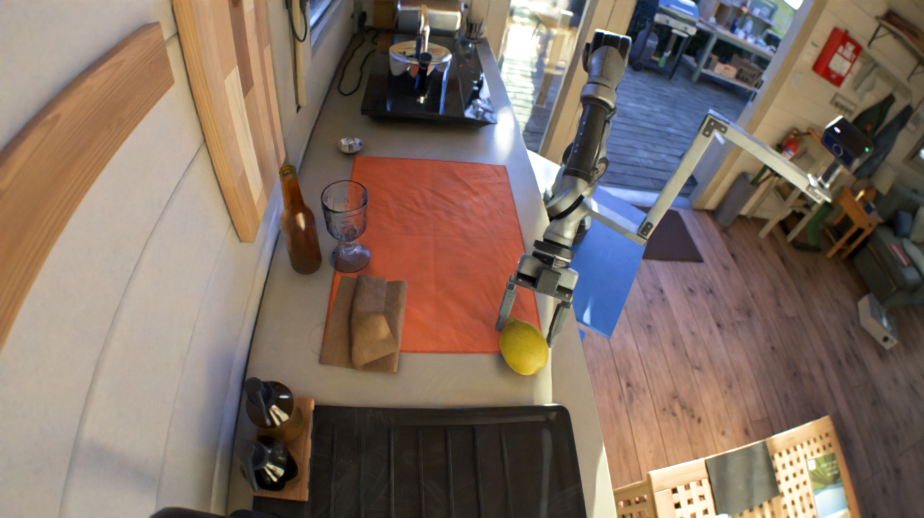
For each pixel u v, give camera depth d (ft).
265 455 1.215
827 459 3.057
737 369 5.691
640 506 3.099
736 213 7.750
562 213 1.978
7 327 0.417
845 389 5.600
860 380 5.779
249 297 1.999
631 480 4.425
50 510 0.473
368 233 2.563
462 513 1.590
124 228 0.881
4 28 0.354
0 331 0.399
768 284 7.169
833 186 6.760
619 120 10.452
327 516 1.491
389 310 2.186
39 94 0.492
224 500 1.434
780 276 7.416
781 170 2.087
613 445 4.728
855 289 7.739
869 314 6.638
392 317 2.150
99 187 0.753
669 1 11.456
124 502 0.753
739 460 3.070
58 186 0.550
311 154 3.007
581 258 3.286
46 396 0.545
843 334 6.577
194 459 1.234
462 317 2.267
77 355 0.670
